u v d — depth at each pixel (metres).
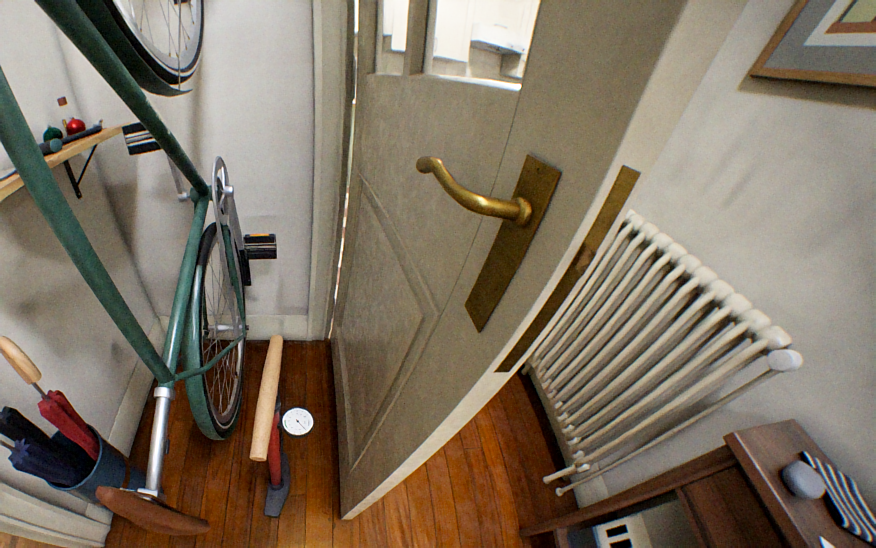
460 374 0.292
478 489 0.926
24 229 0.608
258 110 0.719
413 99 0.327
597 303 0.699
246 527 0.955
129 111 0.721
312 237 1.035
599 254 0.128
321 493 1.010
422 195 0.363
